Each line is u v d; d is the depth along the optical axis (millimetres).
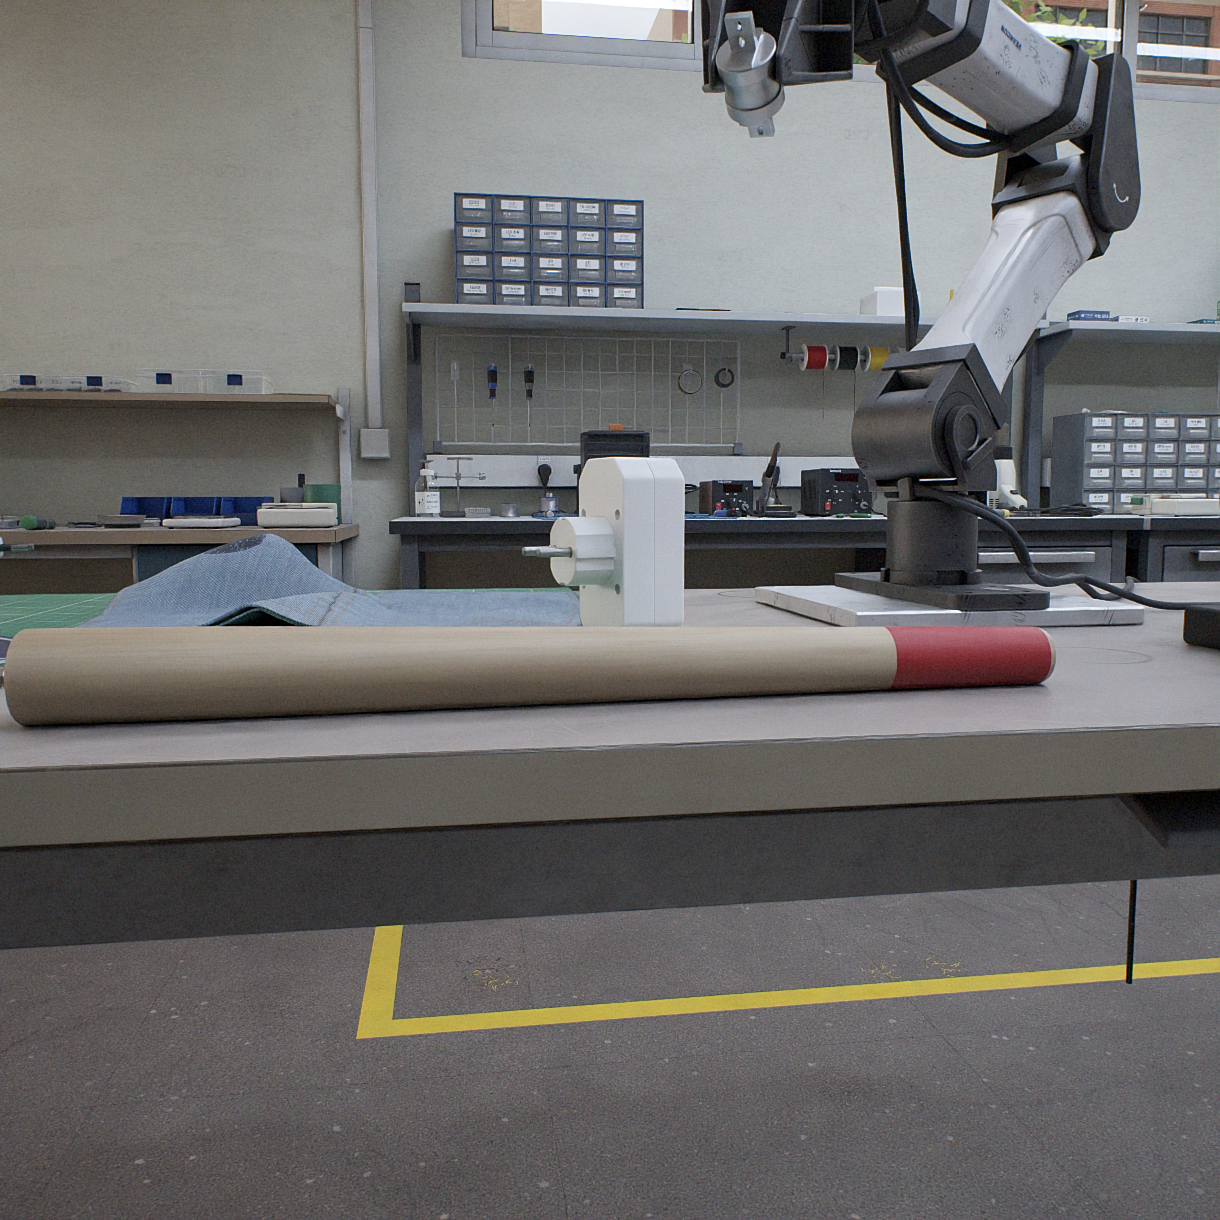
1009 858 686
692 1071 1470
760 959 1829
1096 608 666
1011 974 1769
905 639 434
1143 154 3147
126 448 2790
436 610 699
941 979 1751
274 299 2811
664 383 2993
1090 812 692
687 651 412
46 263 2717
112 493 2795
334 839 617
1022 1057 1506
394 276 2852
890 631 437
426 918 630
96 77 2694
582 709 402
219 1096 1410
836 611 667
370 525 2906
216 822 325
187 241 2764
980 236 3094
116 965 1810
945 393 691
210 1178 1239
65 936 599
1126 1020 1612
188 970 1790
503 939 1915
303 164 2790
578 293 2734
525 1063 1492
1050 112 761
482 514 2609
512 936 1928
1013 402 3159
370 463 2890
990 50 708
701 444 2972
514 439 2943
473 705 401
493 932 1946
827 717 387
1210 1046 1535
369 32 2764
